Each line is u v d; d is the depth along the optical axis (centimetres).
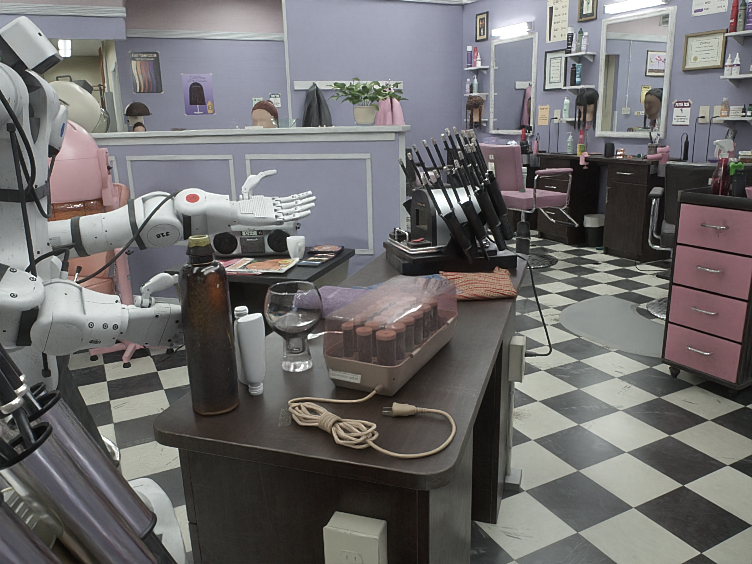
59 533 32.8
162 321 93.3
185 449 89.0
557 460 212.0
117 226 121.5
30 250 87.2
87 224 120.6
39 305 83.4
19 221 93.6
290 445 84.7
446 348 118.5
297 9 618.1
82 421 108.3
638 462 209.1
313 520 89.3
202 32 919.4
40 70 94.9
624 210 486.5
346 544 82.9
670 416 239.8
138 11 875.6
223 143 342.2
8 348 81.3
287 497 89.7
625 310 365.7
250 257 287.0
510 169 452.1
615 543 169.9
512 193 481.4
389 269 180.7
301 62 632.4
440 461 79.8
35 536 28.6
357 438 86.2
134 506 40.1
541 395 261.4
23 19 86.9
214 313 89.8
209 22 923.1
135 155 363.2
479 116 634.9
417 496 82.4
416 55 690.6
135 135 356.6
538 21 597.3
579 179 541.6
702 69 449.3
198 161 350.4
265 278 250.6
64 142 280.7
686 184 318.1
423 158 725.2
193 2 906.4
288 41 621.4
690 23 453.9
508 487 195.7
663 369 283.6
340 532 82.7
